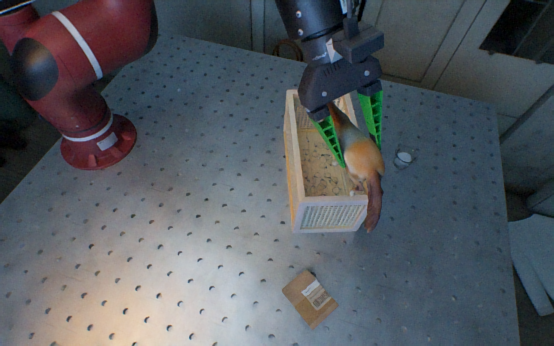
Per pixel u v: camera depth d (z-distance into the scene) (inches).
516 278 60.86
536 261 61.91
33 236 29.39
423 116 38.40
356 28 11.04
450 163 34.57
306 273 27.64
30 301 26.68
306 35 13.03
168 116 37.87
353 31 11.08
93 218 30.46
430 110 38.97
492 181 33.51
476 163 34.61
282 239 29.51
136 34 25.09
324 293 26.73
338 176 33.08
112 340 24.77
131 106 38.71
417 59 55.42
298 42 59.49
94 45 23.30
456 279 27.67
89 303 26.25
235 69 42.75
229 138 36.13
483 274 27.93
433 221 30.71
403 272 27.95
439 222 30.66
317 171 33.39
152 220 30.55
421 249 29.14
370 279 27.58
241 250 28.89
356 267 28.15
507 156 64.19
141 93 40.13
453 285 27.38
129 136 35.25
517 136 59.68
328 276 27.68
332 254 28.78
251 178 33.19
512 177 68.20
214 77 41.81
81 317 25.65
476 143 36.17
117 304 26.23
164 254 28.60
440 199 32.07
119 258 28.35
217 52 44.72
